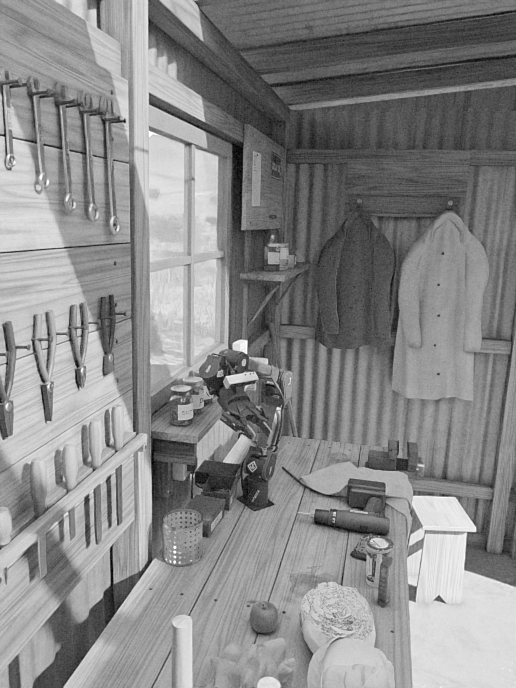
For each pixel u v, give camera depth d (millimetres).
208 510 1690
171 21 1501
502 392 3105
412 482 3260
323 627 1175
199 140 1808
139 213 1339
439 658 2418
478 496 3192
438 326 2966
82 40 1102
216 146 1982
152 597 1385
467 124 2888
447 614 2692
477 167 2921
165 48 1619
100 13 1249
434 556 2715
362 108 2984
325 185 3101
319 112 3027
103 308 1189
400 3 1995
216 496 1800
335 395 3327
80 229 1100
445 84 2810
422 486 3252
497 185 2912
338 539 1663
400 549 1621
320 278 3046
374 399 3277
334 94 2931
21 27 886
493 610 2730
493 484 3174
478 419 3176
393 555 1591
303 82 2978
